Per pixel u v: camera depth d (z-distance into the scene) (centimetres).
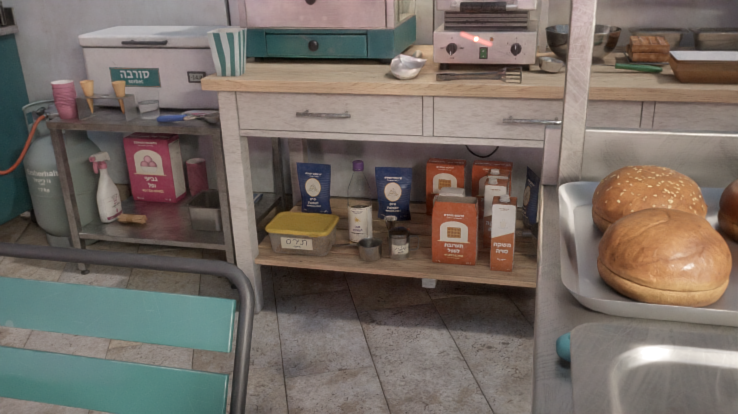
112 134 299.1
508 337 213.6
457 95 183.8
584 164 78.5
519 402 184.3
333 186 283.4
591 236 66.3
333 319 226.6
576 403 33.4
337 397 188.5
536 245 209.8
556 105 182.5
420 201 279.0
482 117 188.4
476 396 187.2
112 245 286.7
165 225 260.6
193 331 83.4
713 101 169.5
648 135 75.7
